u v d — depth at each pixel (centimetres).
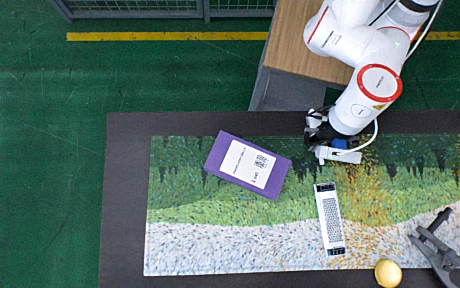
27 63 164.7
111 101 162.2
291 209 79.5
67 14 161.3
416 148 83.3
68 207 152.0
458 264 73.3
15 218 150.5
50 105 161.0
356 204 80.1
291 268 76.9
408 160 82.6
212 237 77.8
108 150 81.1
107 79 164.3
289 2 102.1
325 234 76.8
